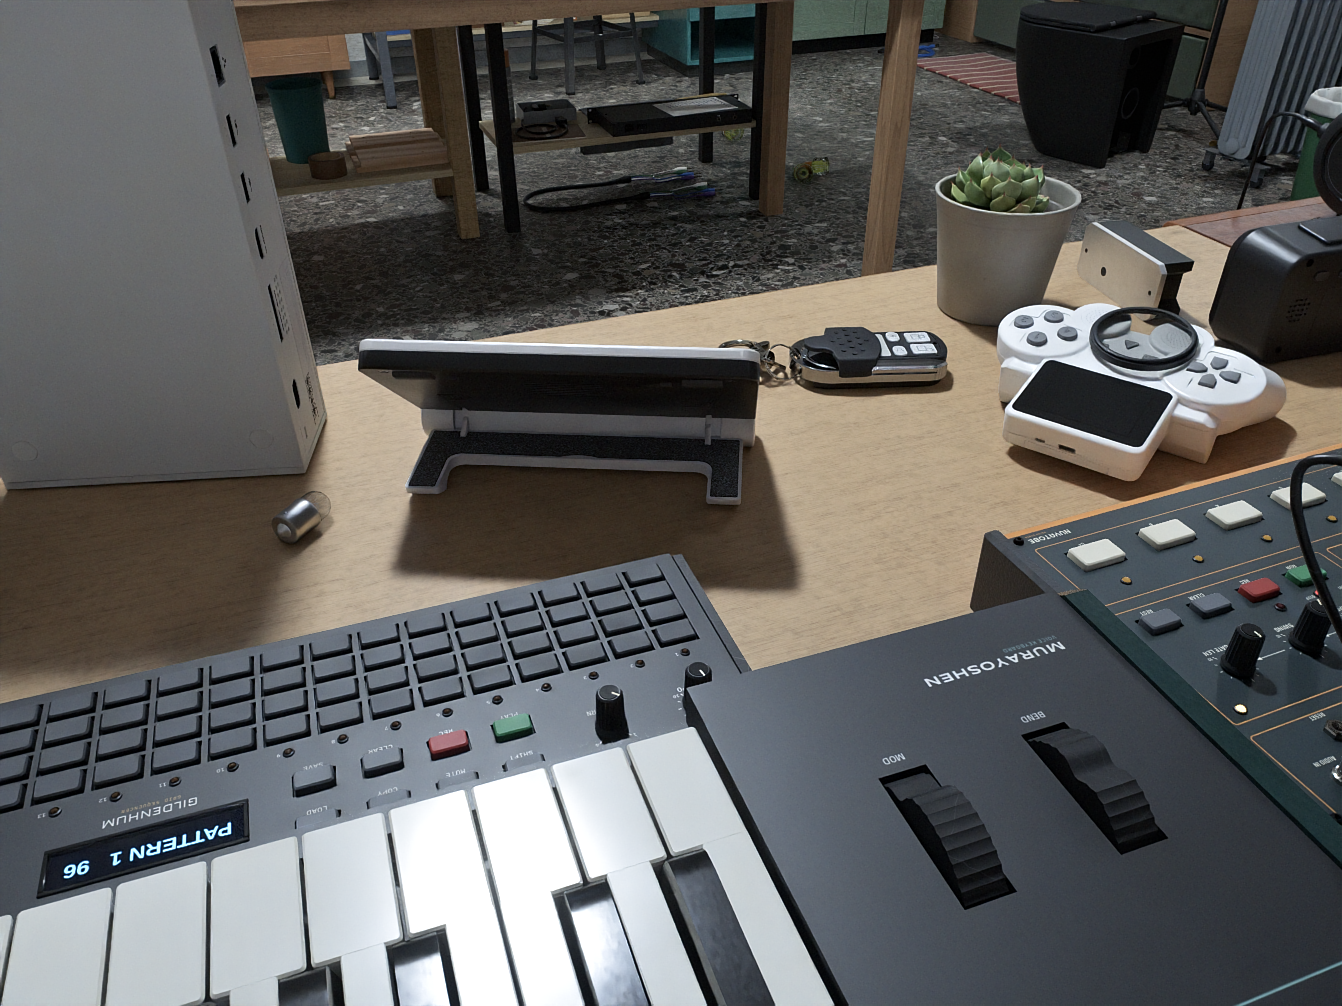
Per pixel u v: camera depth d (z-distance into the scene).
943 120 3.947
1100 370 0.548
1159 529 0.420
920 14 2.242
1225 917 0.214
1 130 0.430
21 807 0.329
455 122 2.756
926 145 3.671
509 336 0.675
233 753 0.345
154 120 0.433
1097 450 0.513
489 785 0.247
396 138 2.970
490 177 3.411
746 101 4.220
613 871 0.228
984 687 0.269
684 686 0.357
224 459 0.528
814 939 0.211
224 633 0.437
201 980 0.207
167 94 0.428
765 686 0.269
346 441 0.566
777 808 0.237
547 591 0.411
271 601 0.454
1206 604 0.381
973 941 0.210
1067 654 0.278
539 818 0.239
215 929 0.217
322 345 2.376
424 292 2.624
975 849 0.222
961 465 0.540
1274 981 0.203
